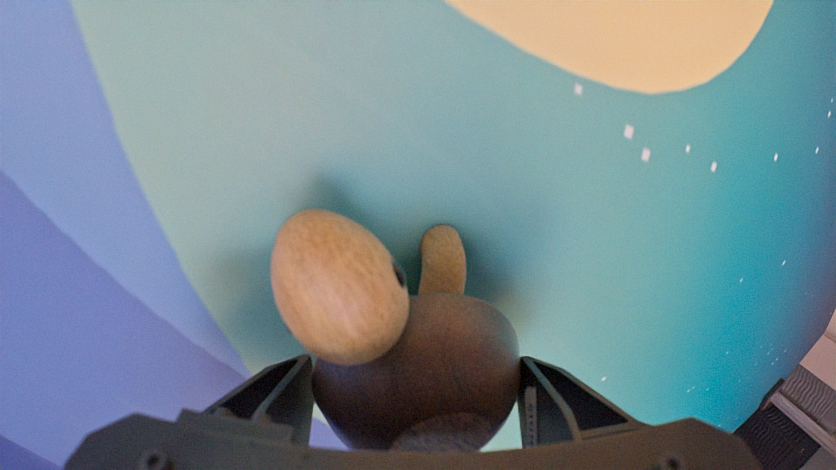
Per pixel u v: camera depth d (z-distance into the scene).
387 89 0.101
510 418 0.192
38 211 0.082
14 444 0.117
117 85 0.077
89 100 0.076
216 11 0.078
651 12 0.107
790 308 0.299
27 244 0.084
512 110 0.113
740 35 0.121
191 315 0.115
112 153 0.085
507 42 0.103
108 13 0.067
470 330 0.095
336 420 0.092
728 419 0.419
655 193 0.146
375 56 0.096
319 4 0.085
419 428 0.085
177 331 0.117
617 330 0.182
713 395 0.315
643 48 0.113
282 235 0.066
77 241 0.091
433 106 0.107
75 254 0.093
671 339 0.210
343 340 0.065
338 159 0.107
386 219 0.119
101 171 0.086
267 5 0.081
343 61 0.095
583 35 0.107
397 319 0.071
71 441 0.126
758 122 0.148
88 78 0.073
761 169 0.166
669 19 0.110
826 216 0.237
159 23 0.074
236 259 0.112
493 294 0.145
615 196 0.140
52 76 0.068
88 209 0.089
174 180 0.095
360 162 0.109
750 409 0.467
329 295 0.063
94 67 0.072
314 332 0.065
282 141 0.100
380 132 0.107
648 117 0.128
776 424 1.345
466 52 0.102
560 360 0.178
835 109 0.170
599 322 0.174
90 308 0.102
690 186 0.151
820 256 0.274
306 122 0.100
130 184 0.091
